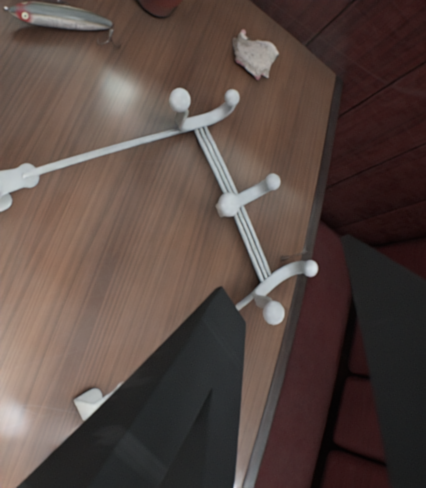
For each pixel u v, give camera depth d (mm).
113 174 374
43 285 335
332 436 780
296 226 455
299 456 762
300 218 460
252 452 390
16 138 343
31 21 347
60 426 322
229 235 415
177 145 407
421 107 516
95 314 348
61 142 359
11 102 346
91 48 386
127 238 371
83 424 56
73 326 339
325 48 505
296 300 439
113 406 56
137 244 373
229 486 60
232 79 452
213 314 68
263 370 408
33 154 347
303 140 484
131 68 400
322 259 861
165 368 57
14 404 311
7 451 303
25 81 354
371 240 887
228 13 469
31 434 312
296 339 799
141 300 367
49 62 366
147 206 383
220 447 61
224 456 61
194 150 414
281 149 465
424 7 397
